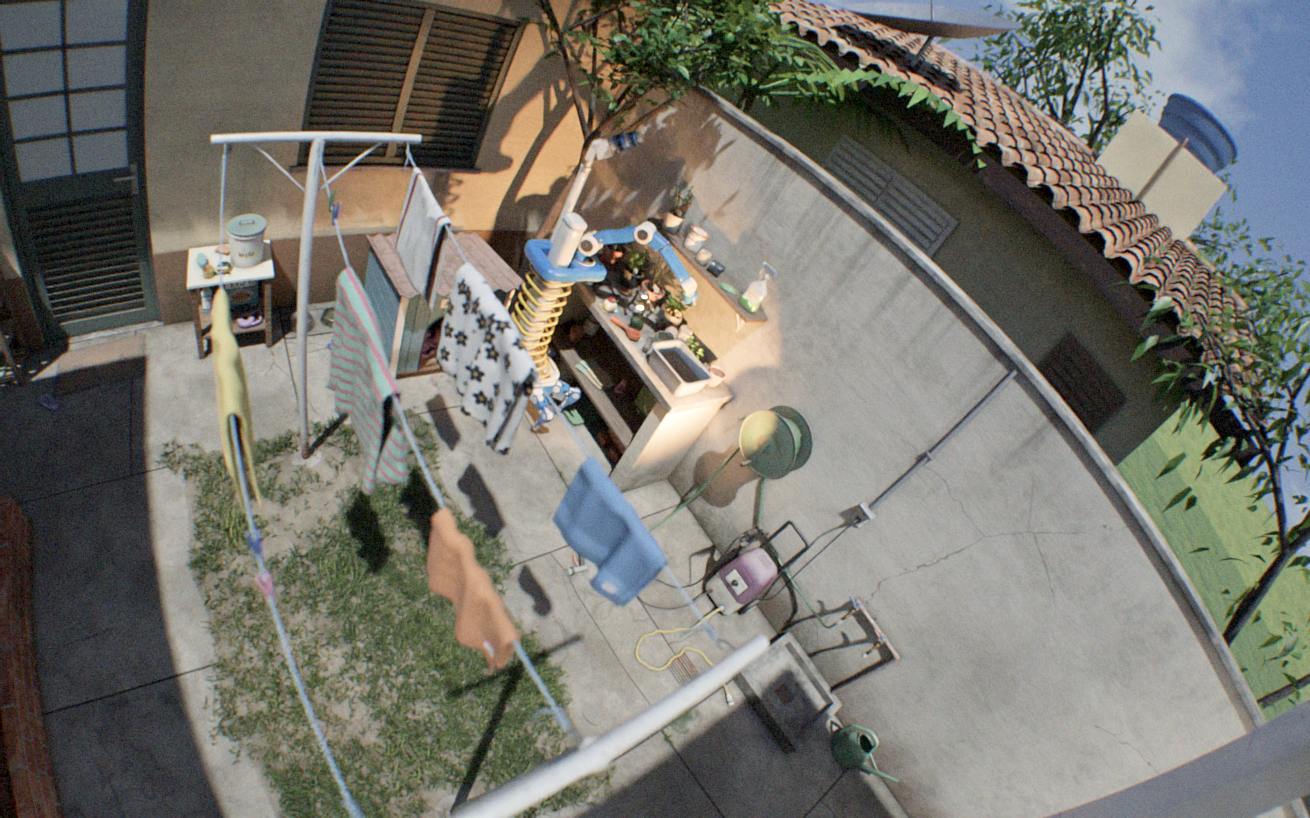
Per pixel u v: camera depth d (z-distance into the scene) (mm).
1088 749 1821
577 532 1157
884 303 2342
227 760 1466
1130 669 1673
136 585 1638
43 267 1620
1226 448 1744
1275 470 1537
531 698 2280
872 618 2699
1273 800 513
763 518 3136
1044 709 2003
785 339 2789
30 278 1573
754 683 2783
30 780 814
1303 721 523
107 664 1371
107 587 1543
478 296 1296
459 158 3112
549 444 3390
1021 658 2088
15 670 981
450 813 1784
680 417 2980
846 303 2487
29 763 851
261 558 683
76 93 1212
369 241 2900
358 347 1096
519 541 2846
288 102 2055
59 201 1482
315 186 1500
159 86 1493
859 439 2588
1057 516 1906
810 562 2944
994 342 1998
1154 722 1570
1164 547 1548
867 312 2416
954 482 2255
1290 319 1647
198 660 1637
